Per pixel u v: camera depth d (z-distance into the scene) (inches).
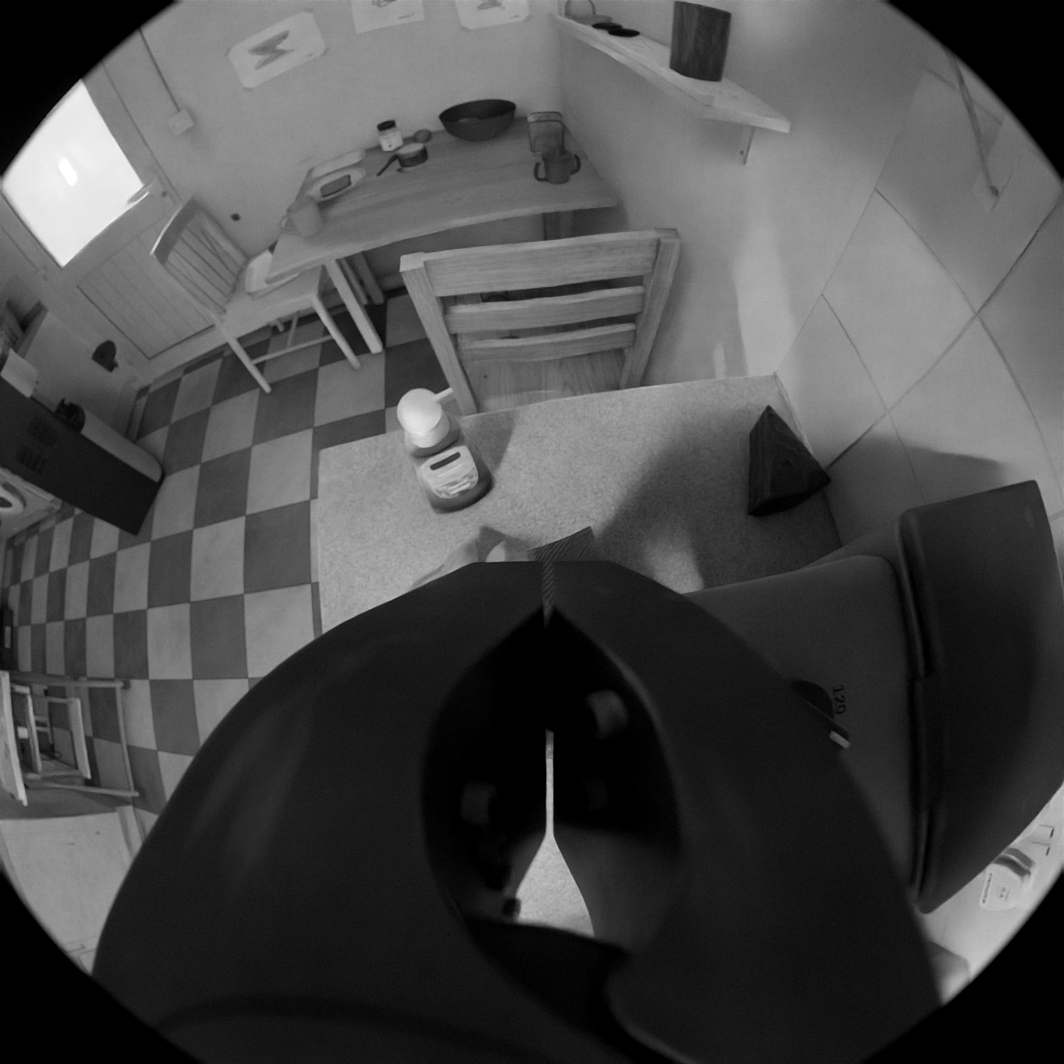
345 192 39.13
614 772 2.10
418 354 65.65
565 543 5.04
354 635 2.17
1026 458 6.54
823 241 13.32
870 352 12.78
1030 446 6.30
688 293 28.80
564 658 2.57
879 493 14.16
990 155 3.38
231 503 60.30
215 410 66.63
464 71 35.37
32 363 38.39
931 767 4.25
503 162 38.24
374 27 25.55
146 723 49.80
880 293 11.10
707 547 17.88
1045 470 5.83
